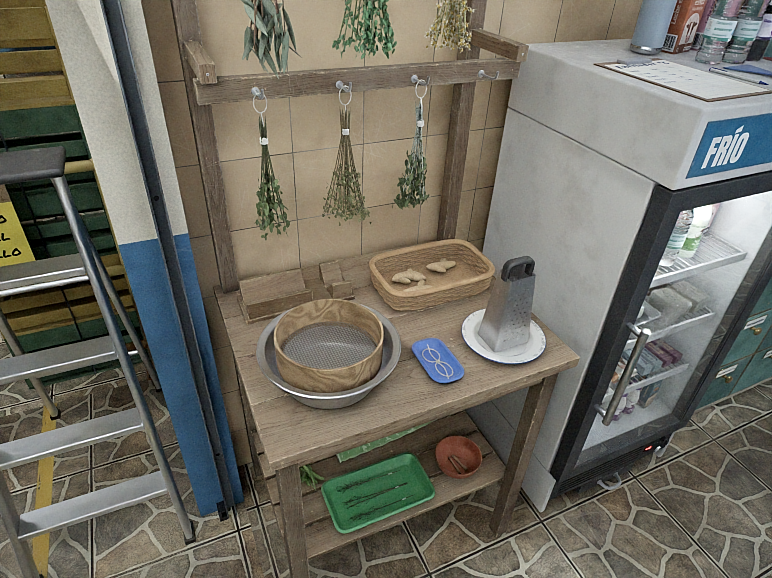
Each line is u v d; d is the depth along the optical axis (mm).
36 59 1615
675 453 2102
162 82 1152
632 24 1605
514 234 1615
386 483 1626
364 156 1467
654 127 1091
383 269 1540
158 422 2117
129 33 952
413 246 1554
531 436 1481
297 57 1244
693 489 1970
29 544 1696
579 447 1601
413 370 1232
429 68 1140
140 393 1505
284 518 1194
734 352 1990
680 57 1371
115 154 1054
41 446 1445
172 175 1125
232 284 1434
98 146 1033
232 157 1311
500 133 1623
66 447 1449
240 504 1845
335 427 1087
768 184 1226
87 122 1002
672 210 1119
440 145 1554
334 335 1220
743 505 1923
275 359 1175
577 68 1245
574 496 1926
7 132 1686
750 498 1948
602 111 1205
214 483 1735
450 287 1403
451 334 1342
